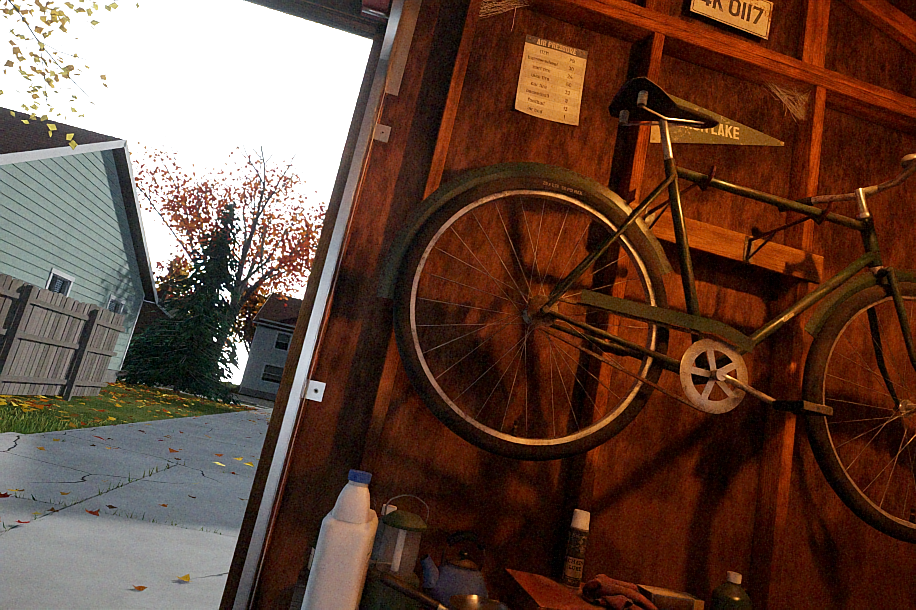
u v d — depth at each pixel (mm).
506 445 1286
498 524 1659
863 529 1864
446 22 1884
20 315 8595
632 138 1882
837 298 1524
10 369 8860
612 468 1746
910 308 2033
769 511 1750
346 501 1126
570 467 1723
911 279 1577
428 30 1868
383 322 1691
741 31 2093
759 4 2076
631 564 1710
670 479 1773
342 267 1692
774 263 1836
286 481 1552
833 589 1812
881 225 2068
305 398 1529
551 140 1884
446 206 1353
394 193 1760
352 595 1095
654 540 1734
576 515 1430
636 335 1829
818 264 1865
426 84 1836
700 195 1953
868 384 1953
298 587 1295
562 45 1945
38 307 9184
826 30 2116
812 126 1978
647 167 1933
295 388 1449
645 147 1842
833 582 1816
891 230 2072
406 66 1834
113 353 12404
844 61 2156
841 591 1816
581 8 1890
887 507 1892
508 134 1860
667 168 1490
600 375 1692
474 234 1785
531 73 1907
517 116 1876
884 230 2066
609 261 1821
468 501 1654
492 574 1633
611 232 1439
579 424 1743
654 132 1957
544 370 1756
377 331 1684
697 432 1814
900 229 2080
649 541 1730
